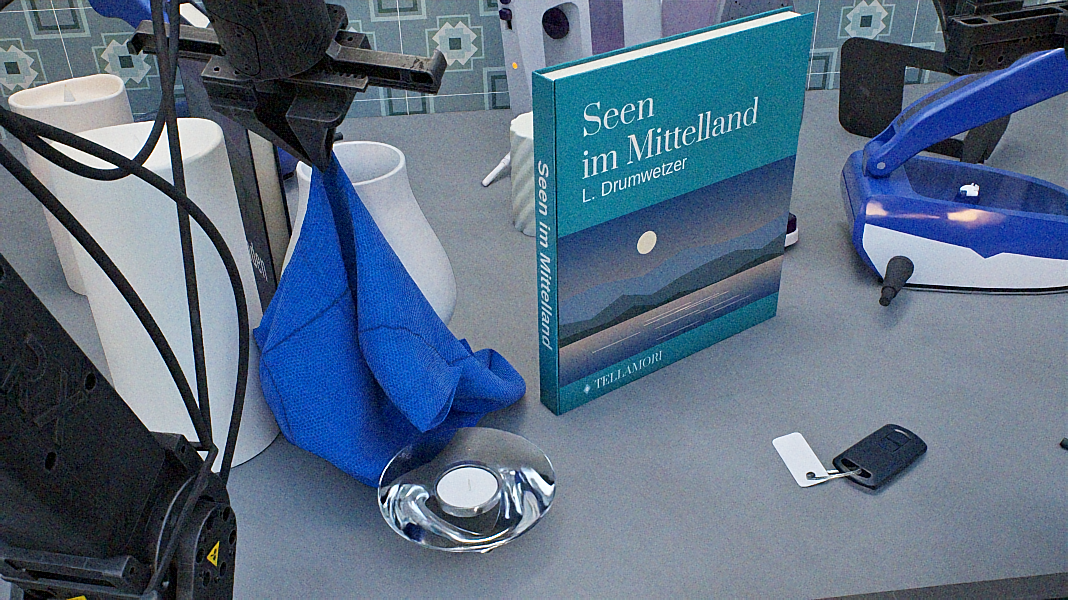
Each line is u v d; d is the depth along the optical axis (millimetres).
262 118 531
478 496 602
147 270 580
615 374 728
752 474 656
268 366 600
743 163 707
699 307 751
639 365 740
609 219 653
